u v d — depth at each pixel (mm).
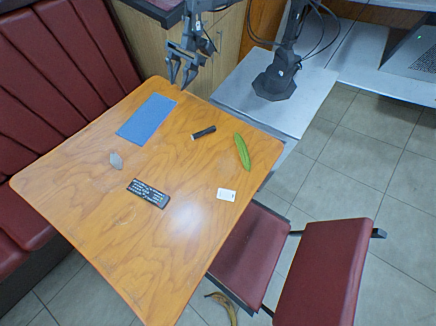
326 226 677
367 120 1773
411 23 2030
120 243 624
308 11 2345
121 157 776
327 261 585
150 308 547
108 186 718
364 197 1448
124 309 1162
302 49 1895
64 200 697
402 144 1650
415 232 1343
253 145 793
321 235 671
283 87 923
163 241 623
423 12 1961
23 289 1101
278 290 1187
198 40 588
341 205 1421
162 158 771
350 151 1630
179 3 997
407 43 1533
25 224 956
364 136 1696
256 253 867
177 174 736
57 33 955
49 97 1029
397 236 1330
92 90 1168
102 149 796
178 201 685
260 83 986
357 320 1138
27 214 978
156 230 640
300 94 954
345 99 1898
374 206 1418
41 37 921
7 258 895
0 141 977
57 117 1094
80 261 1282
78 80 1091
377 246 1301
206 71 1509
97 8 1029
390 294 1193
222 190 698
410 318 1152
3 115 942
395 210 1406
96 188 715
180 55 582
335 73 1011
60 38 970
